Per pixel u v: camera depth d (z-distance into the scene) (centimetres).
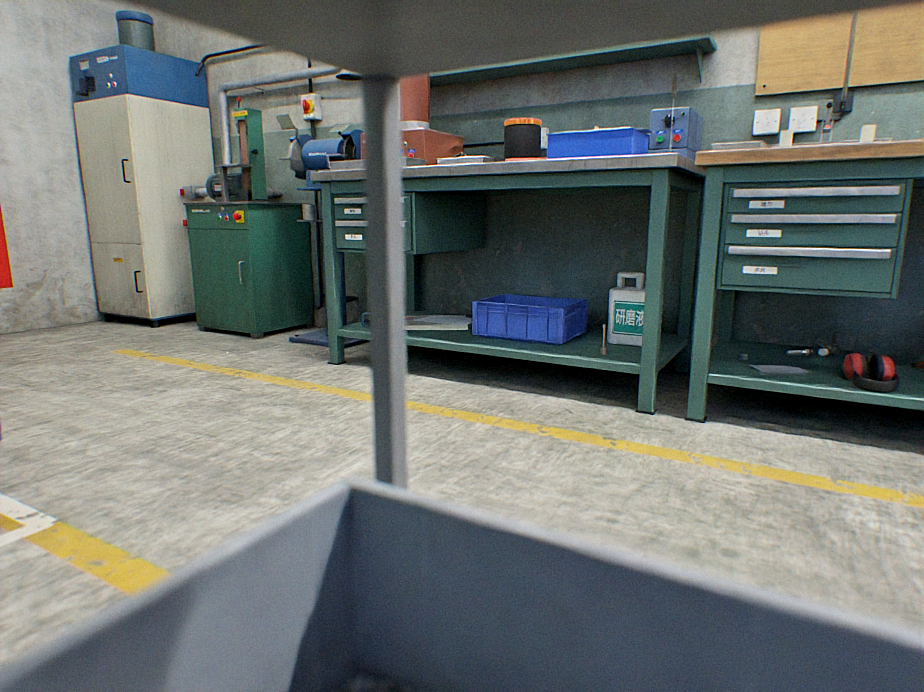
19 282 345.3
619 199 259.8
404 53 49.0
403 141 251.4
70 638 35.9
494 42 46.0
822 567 113.0
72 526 128.1
